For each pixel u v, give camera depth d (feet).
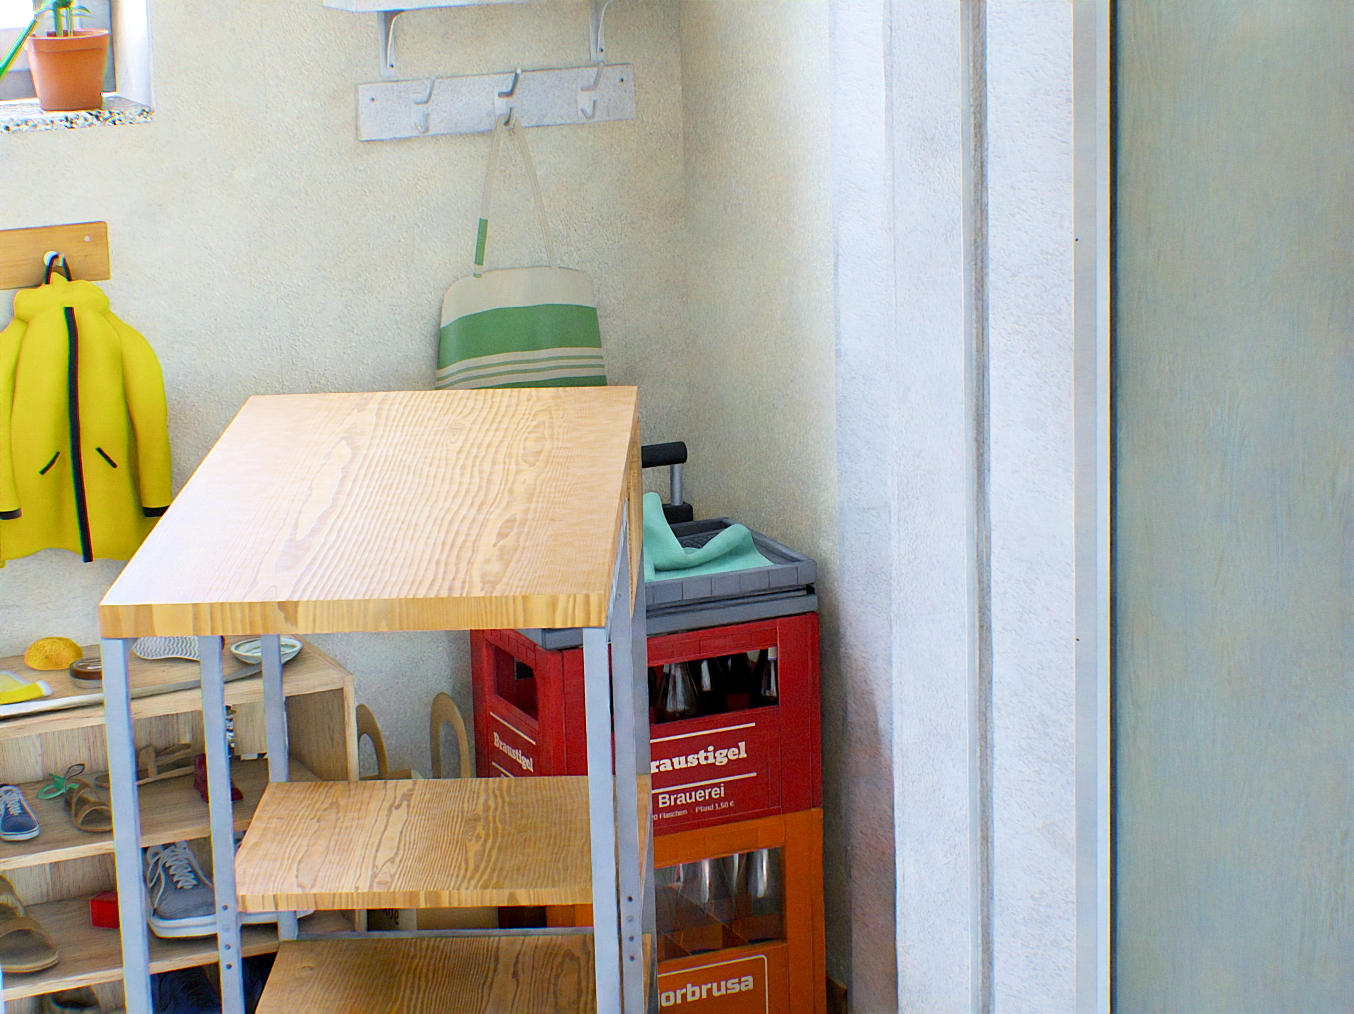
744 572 14.822
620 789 12.813
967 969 9.317
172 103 15.069
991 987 9.288
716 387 16.134
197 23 15.044
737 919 15.574
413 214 15.648
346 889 13.039
